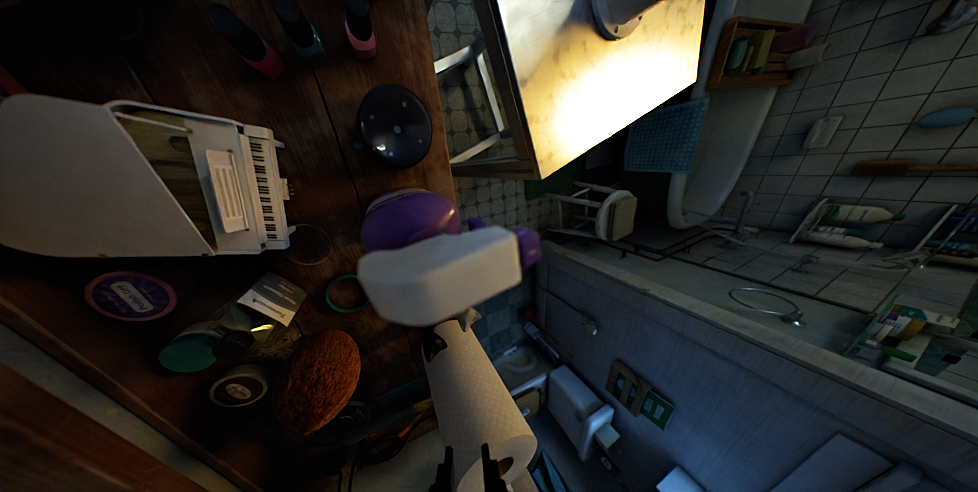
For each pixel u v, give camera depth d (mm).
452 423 279
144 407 238
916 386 497
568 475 1523
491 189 1300
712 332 747
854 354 590
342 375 272
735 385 751
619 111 387
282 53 224
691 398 897
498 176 500
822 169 1077
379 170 298
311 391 244
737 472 817
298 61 231
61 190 138
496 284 101
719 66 848
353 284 339
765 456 728
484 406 279
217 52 208
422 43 267
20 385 108
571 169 1478
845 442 562
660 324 931
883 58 889
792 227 1205
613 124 392
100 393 219
